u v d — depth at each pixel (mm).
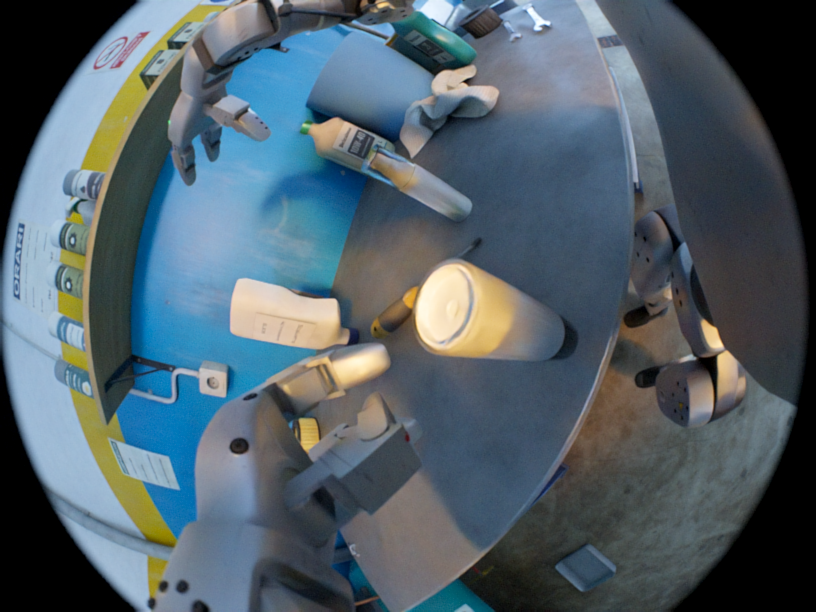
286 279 591
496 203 238
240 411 81
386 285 401
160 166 303
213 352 510
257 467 59
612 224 132
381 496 75
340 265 638
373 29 428
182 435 462
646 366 549
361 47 292
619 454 530
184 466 460
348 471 70
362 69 327
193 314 463
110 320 243
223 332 519
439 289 96
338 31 409
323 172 570
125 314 313
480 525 160
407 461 87
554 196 179
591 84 127
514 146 223
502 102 244
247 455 61
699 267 75
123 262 273
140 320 365
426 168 376
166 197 349
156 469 383
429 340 88
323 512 63
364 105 405
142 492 316
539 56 182
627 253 122
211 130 188
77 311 200
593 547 394
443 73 312
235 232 487
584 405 131
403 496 256
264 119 434
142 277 354
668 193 482
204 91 103
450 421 232
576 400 137
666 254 184
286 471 74
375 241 478
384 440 83
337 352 140
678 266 138
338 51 281
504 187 231
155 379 405
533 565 550
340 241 648
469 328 72
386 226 451
